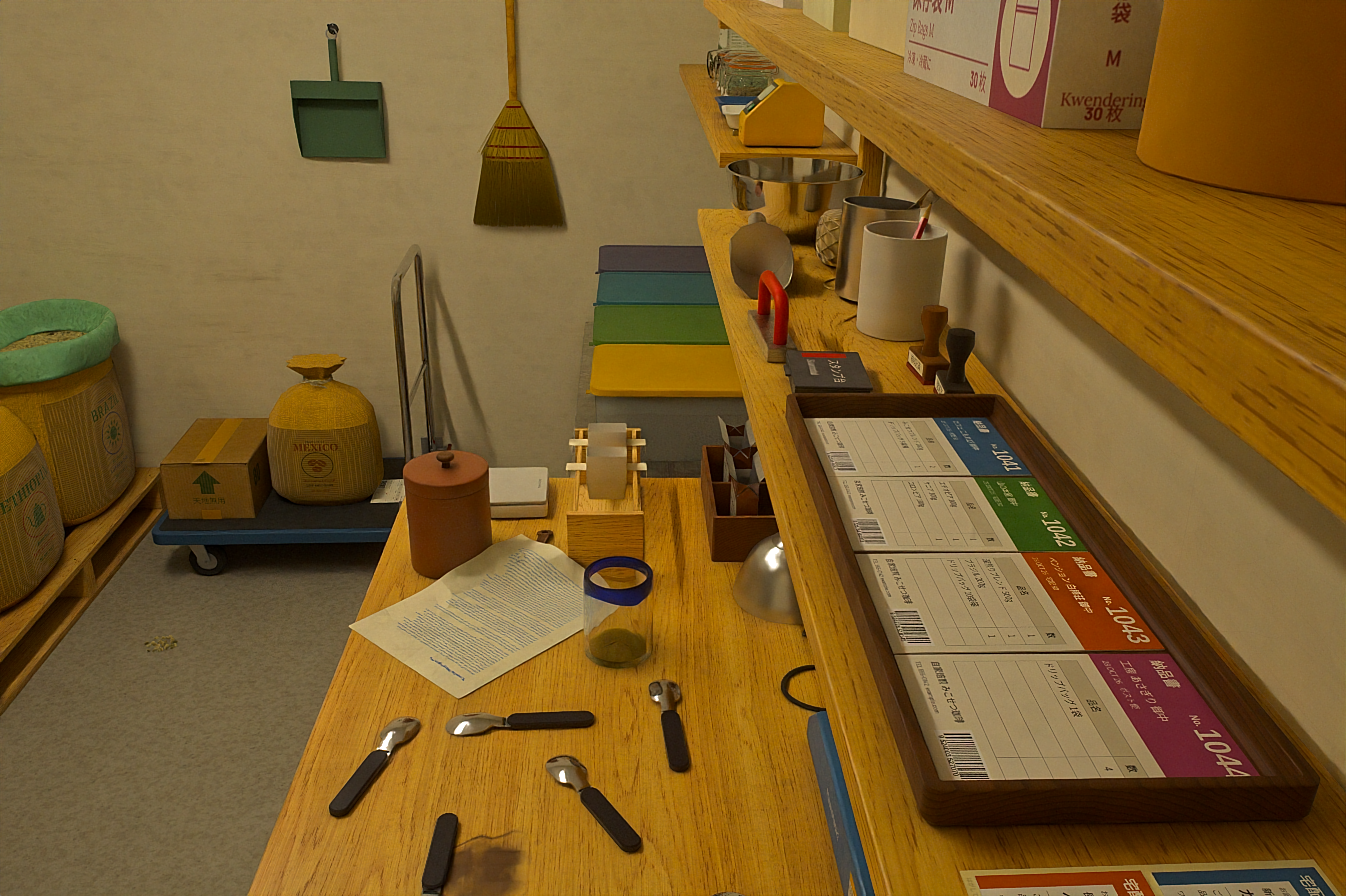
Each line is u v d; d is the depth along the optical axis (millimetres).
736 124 1962
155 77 2998
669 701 1245
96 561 3123
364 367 3360
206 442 3113
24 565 2678
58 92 3002
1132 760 518
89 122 3037
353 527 3031
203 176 3109
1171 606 612
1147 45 387
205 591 3027
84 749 2433
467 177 3144
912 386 973
